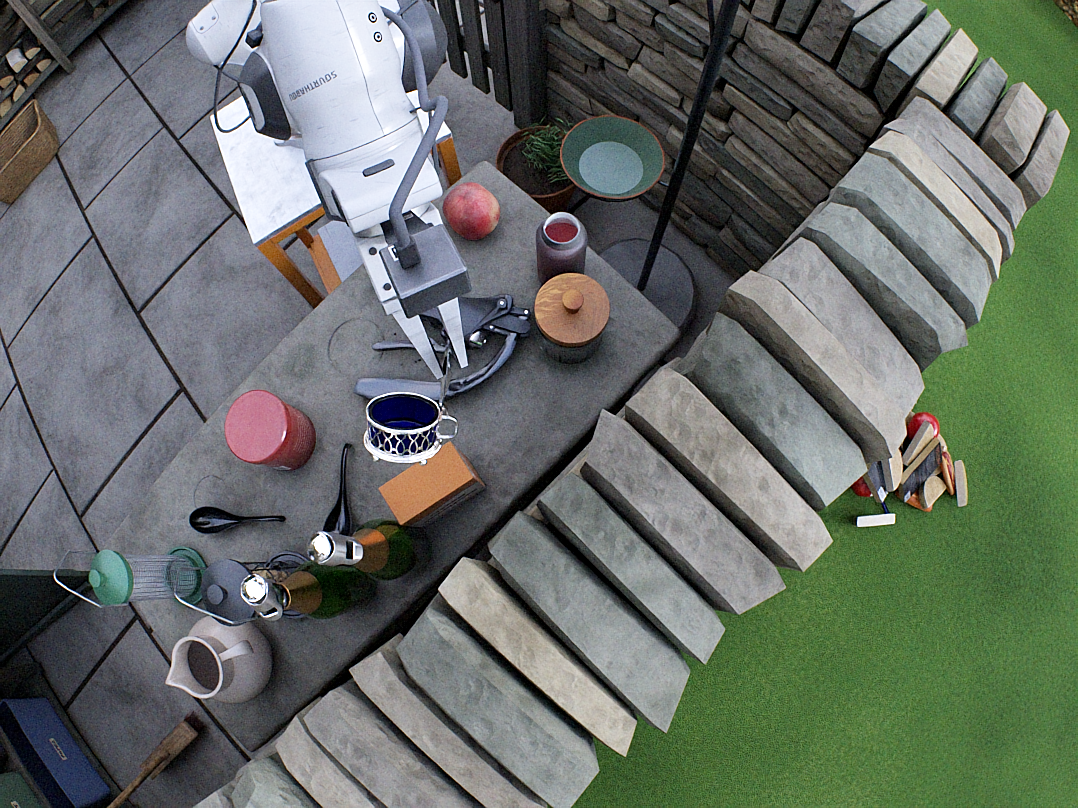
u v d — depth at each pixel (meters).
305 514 0.909
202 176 1.937
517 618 0.612
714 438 0.644
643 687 0.594
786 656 1.532
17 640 1.499
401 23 0.400
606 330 0.965
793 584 1.575
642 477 0.630
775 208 1.383
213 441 0.934
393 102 0.382
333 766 0.578
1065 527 1.575
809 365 0.641
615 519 0.627
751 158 1.303
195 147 1.966
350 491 0.916
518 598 0.676
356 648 0.866
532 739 0.558
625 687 0.593
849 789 1.429
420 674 0.578
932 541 1.587
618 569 0.614
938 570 1.567
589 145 1.234
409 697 0.595
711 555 0.616
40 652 1.558
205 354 1.786
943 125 0.756
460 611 0.613
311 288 1.261
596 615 0.615
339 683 1.129
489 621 0.611
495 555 0.639
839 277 0.694
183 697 1.551
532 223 1.006
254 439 0.809
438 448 0.566
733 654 1.538
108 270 1.867
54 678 1.539
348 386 0.951
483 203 0.930
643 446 0.639
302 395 0.949
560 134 1.695
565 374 0.951
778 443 0.645
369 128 0.376
